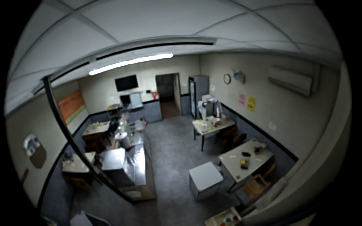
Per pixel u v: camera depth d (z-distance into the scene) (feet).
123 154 4.567
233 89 8.977
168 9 0.907
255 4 0.535
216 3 0.734
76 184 4.582
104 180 3.507
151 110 14.801
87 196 4.770
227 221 2.303
